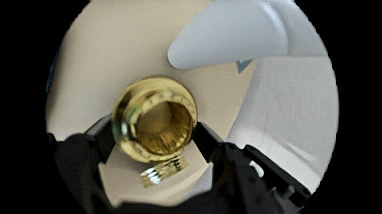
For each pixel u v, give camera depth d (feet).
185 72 0.333
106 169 0.191
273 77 0.786
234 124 0.800
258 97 0.793
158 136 0.284
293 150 0.345
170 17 0.240
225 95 0.528
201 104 0.413
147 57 0.237
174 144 0.234
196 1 0.279
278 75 0.748
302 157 0.274
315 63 0.399
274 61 0.898
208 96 0.434
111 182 0.198
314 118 0.308
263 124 0.613
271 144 0.483
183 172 0.420
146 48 0.227
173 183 0.389
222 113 0.538
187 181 0.456
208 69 0.405
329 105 0.217
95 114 0.169
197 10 0.298
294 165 0.290
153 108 0.280
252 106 0.784
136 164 0.263
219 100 0.496
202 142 0.242
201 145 0.245
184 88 0.238
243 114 0.801
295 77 0.572
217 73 0.450
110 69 0.178
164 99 0.165
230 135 0.756
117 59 0.183
